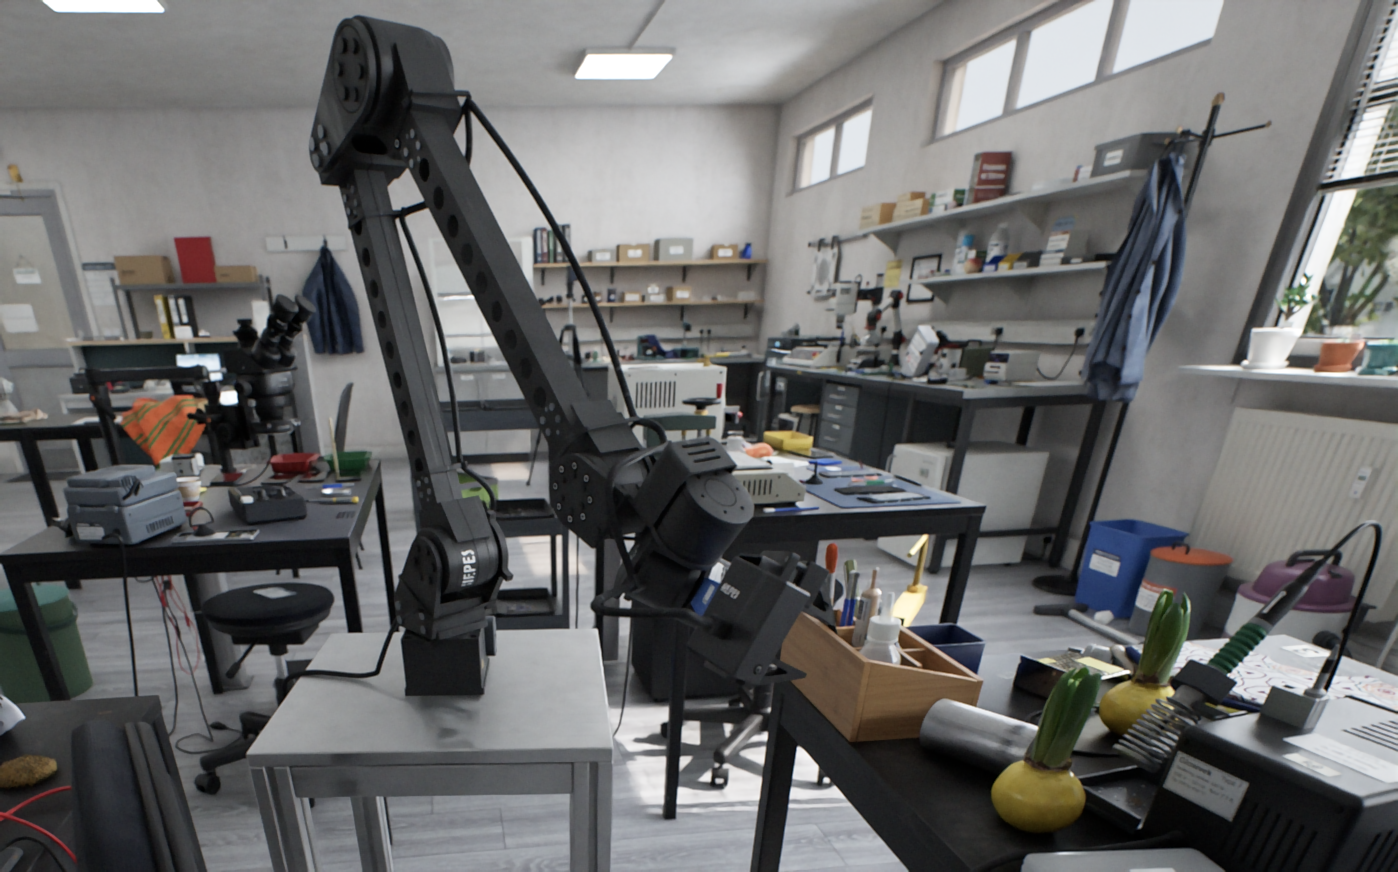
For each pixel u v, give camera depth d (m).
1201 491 3.300
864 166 5.628
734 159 7.003
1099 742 0.797
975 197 4.245
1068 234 3.664
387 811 1.972
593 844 0.871
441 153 0.669
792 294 6.914
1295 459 2.822
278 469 2.389
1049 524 4.153
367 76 0.655
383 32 0.650
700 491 0.575
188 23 4.714
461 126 6.688
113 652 3.279
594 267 7.283
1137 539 3.183
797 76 6.085
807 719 0.899
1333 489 2.702
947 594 1.884
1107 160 3.356
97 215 6.714
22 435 3.731
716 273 7.411
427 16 4.701
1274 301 2.937
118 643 3.372
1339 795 0.507
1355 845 0.516
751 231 7.279
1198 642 1.025
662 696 2.705
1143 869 0.565
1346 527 2.678
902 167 5.183
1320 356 2.676
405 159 0.690
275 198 6.788
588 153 6.870
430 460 0.820
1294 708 0.584
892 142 5.271
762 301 7.354
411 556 0.856
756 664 0.529
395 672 0.991
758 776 2.276
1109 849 0.599
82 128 6.435
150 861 0.400
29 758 0.793
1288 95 2.852
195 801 2.229
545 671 0.983
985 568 4.039
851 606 0.891
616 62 5.512
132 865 0.389
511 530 2.482
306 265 7.040
